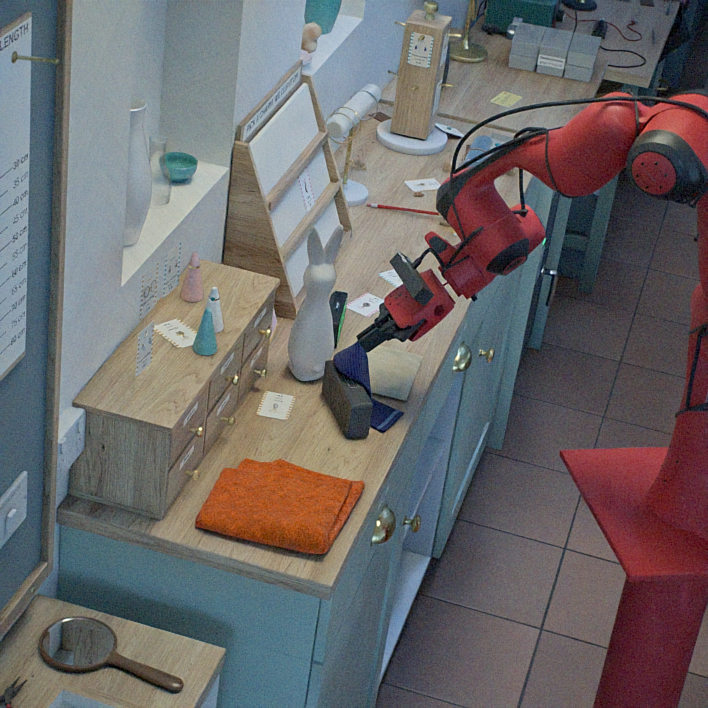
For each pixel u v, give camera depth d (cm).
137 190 266.3
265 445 278.0
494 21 507.4
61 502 259.0
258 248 309.6
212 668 248.0
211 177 298.8
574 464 283.1
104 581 263.8
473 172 269.5
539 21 504.2
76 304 243.7
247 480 264.7
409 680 369.3
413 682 368.9
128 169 264.3
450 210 273.3
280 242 314.6
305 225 322.1
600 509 272.8
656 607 279.6
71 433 247.6
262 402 288.8
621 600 287.2
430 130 389.9
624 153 249.5
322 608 253.9
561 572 409.1
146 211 270.6
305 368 294.4
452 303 282.0
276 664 261.6
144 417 249.5
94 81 229.3
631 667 287.3
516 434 459.6
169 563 258.2
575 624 392.7
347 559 256.9
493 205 271.8
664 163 238.3
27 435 230.9
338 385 284.9
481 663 377.0
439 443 373.7
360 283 330.3
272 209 311.9
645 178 240.6
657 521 271.9
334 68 363.7
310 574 250.3
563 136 253.9
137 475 254.5
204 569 256.8
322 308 289.9
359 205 360.4
